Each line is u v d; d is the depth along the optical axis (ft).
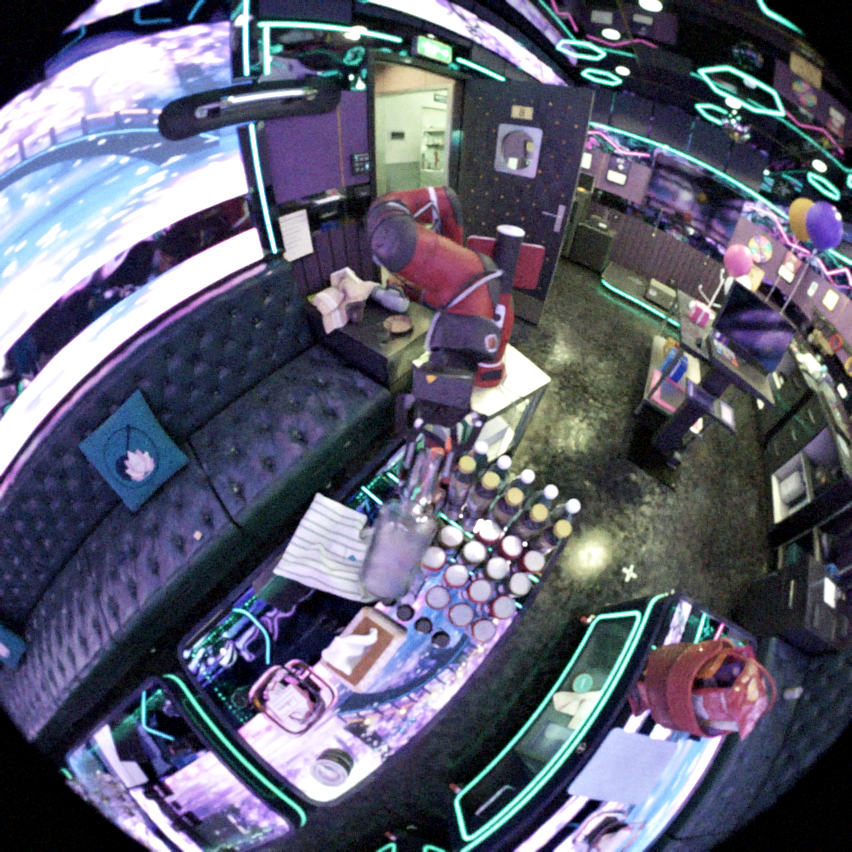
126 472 2.646
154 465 3.007
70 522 2.066
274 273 4.099
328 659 1.586
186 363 3.498
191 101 1.495
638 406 6.108
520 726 2.430
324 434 4.037
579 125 3.955
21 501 1.167
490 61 4.126
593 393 6.719
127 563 2.320
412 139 9.880
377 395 4.569
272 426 4.109
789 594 1.735
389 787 1.686
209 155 2.339
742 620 2.599
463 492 2.641
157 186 2.023
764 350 2.815
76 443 2.129
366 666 1.611
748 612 2.488
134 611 1.922
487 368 3.723
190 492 3.235
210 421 4.059
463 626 1.920
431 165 16.744
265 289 4.139
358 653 1.660
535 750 1.863
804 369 4.138
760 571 3.283
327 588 2.179
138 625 1.880
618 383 7.017
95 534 2.393
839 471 2.328
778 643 1.331
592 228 10.811
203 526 2.970
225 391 4.303
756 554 3.587
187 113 1.591
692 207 7.826
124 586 2.092
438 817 1.269
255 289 3.958
